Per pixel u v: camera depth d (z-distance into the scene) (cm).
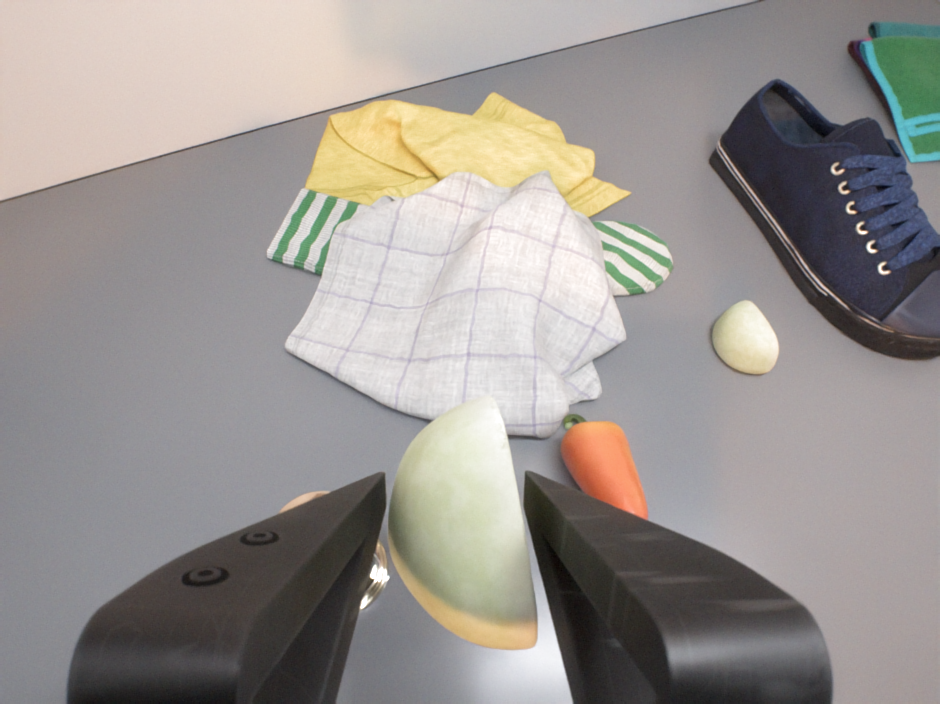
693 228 53.4
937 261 45.5
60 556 39.4
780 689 6.7
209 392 45.0
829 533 41.6
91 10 43.0
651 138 58.3
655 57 63.8
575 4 59.7
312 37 51.8
